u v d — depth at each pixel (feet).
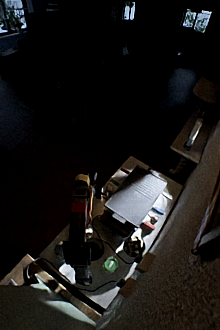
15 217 5.842
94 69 8.927
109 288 2.483
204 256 0.805
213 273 0.597
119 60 10.029
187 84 14.904
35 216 5.987
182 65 19.144
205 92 3.338
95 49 20.064
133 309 1.227
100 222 3.279
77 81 6.750
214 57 17.258
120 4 24.548
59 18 17.625
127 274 2.665
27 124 9.267
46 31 17.869
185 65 19.407
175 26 22.512
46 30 18.412
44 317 1.076
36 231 5.626
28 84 12.589
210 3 17.904
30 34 16.804
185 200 2.748
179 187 3.933
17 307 0.915
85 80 13.210
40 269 2.463
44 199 6.479
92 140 8.292
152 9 22.484
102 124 8.388
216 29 19.353
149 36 20.442
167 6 20.966
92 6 21.337
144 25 24.552
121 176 4.018
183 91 13.649
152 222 3.226
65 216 6.132
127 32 28.041
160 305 0.842
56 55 17.854
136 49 18.794
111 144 8.673
